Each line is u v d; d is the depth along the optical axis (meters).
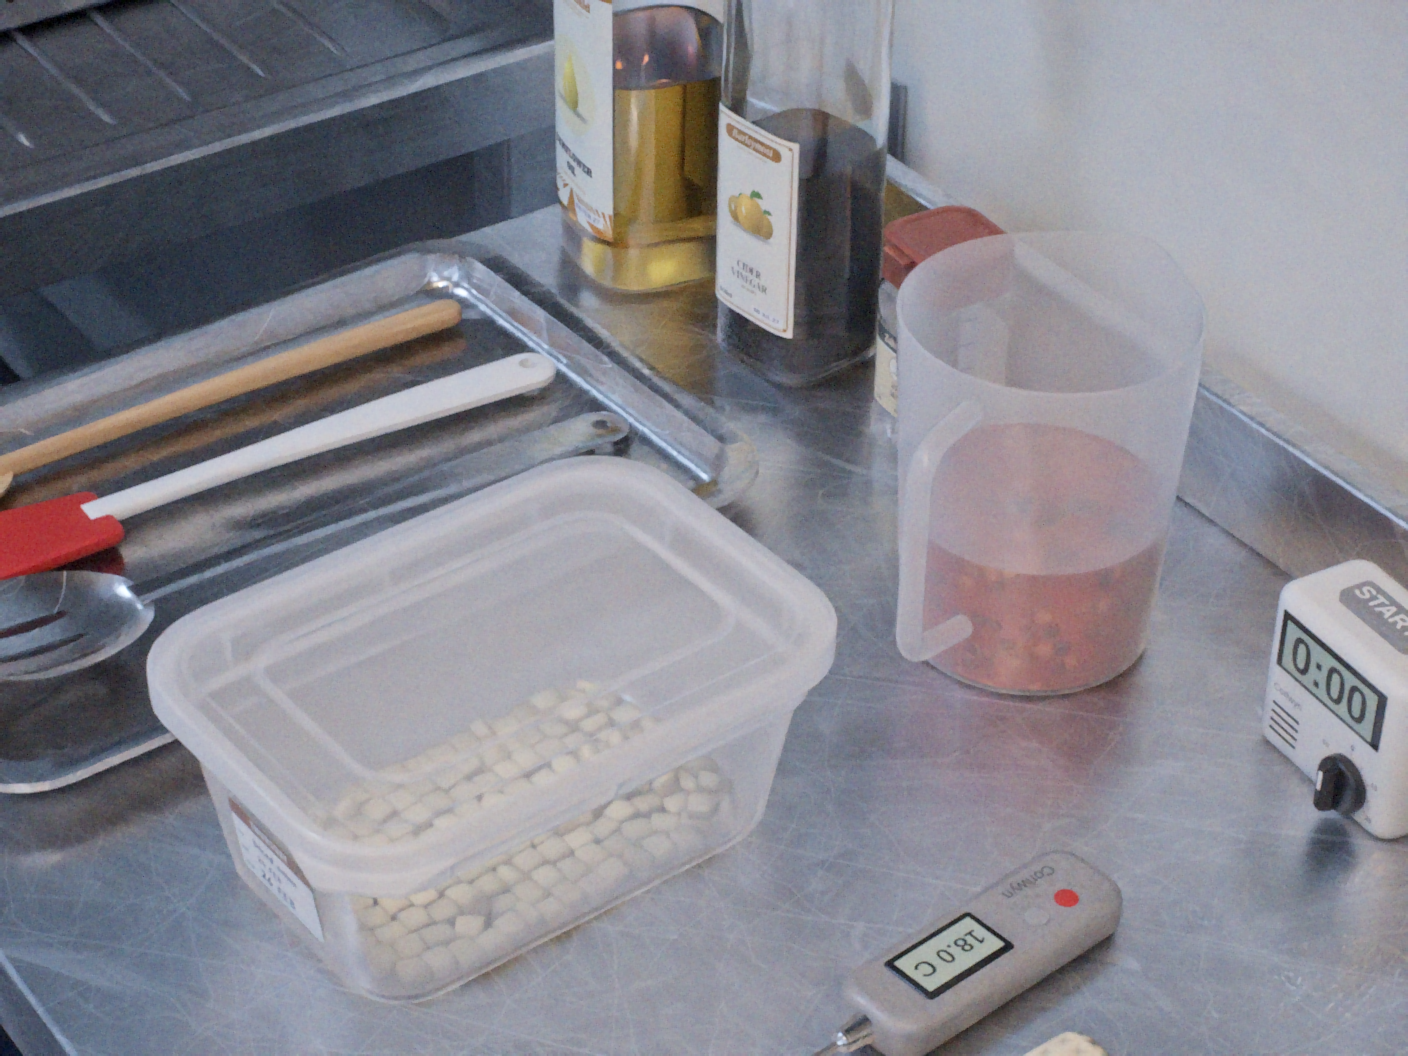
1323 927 1.137
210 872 1.155
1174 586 1.303
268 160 1.618
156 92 1.656
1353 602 1.168
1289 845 1.173
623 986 1.109
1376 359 1.289
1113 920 1.124
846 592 1.297
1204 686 1.249
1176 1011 1.102
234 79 1.669
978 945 1.100
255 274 2.228
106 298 2.493
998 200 1.468
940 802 1.191
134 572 1.301
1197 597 1.297
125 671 1.248
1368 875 1.160
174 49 1.696
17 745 1.210
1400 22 1.215
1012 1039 1.090
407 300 1.472
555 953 1.122
